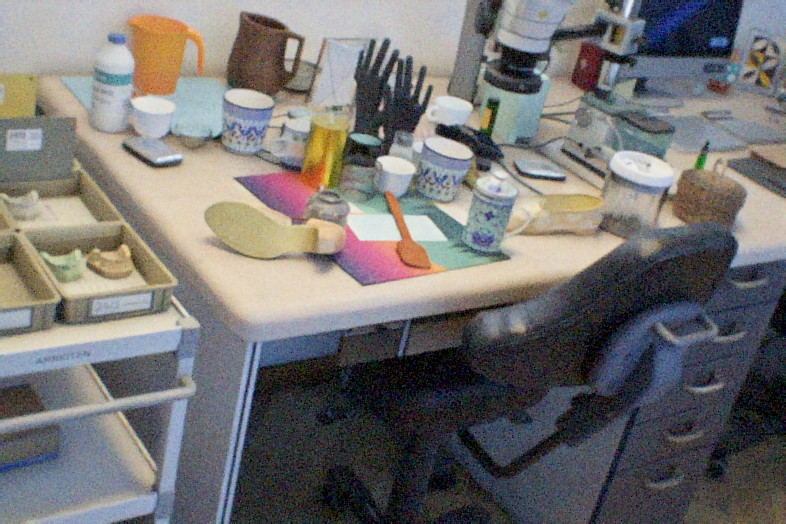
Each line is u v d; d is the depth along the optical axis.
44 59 2.261
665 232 1.645
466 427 2.177
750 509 3.086
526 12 1.880
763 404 3.379
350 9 2.630
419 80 2.171
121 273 1.684
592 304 1.649
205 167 2.029
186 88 2.375
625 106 2.390
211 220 1.740
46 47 2.250
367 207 2.016
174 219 1.811
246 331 1.607
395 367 2.102
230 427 1.741
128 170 1.944
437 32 2.819
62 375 1.979
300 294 1.677
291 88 2.504
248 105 2.155
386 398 2.010
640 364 1.752
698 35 3.074
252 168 2.072
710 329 1.726
